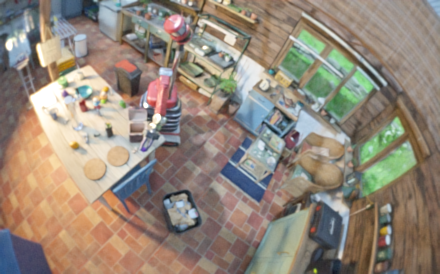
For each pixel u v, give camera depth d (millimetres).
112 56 3113
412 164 2842
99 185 1122
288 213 2229
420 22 92
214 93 3017
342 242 1295
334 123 2527
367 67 1811
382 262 628
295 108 2584
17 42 1280
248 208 2251
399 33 130
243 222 2106
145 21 2663
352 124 2368
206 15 2584
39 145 1606
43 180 1421
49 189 1410
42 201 1284
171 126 2173
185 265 1570
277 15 2139
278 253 1406
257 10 2240
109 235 1469
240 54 2778
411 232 604
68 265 1039
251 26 2441
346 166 1961
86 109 1406
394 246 688
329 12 182
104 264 1254
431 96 130
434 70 109
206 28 2853
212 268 1635
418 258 385
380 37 155
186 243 1729
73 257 1130
